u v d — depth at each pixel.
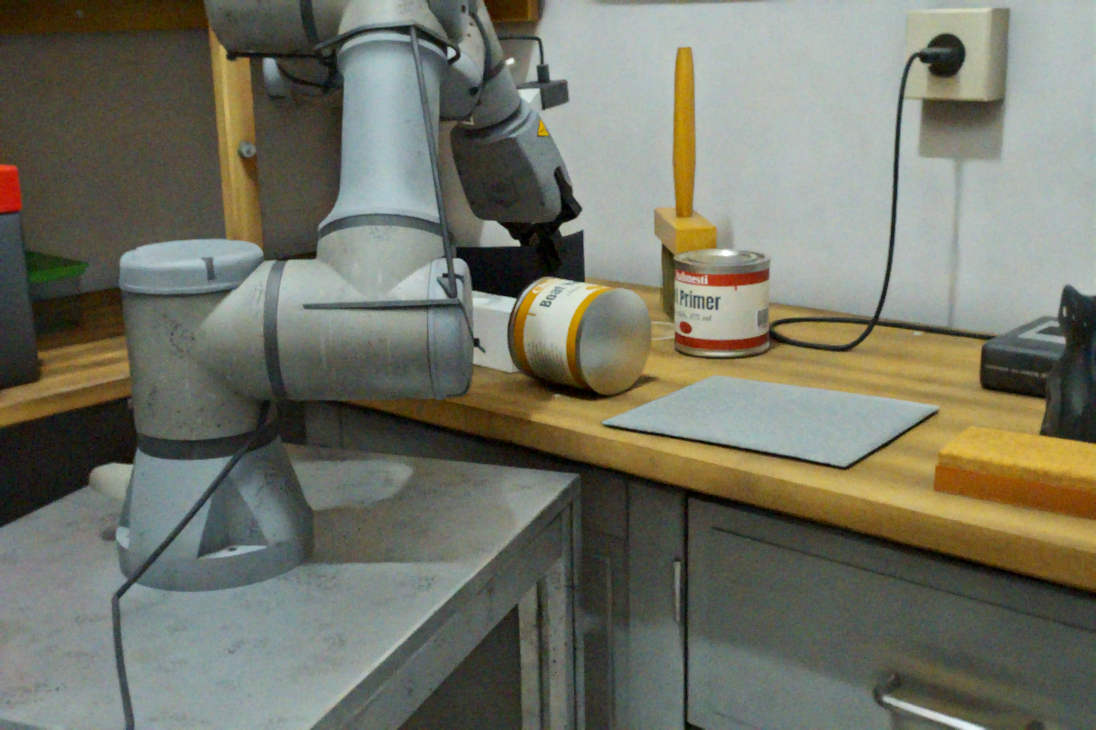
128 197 1.618
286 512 0.870
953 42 1.234
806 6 1.352
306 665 0.742
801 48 1.365
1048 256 1.241
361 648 0.761
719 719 1.049
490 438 1.096
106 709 0.700
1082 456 0.844
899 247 1.338
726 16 1.416
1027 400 1.064
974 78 1.210
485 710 1.239
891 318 1.360
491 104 1.225
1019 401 1.062
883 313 1.365
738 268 1.192
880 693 0.907
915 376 1.142
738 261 1.206
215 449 0.842
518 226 1.339
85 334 1.372
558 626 1.036
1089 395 0.931
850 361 1.195
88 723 0.686
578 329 1.071
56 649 0.769
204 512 0.839
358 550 0.902
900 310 1.352
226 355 0.823
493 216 1.317
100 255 1.601
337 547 0.908
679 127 1.317
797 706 0.994
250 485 0.852
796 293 1.428
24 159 1.513
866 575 0.932
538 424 1.053
